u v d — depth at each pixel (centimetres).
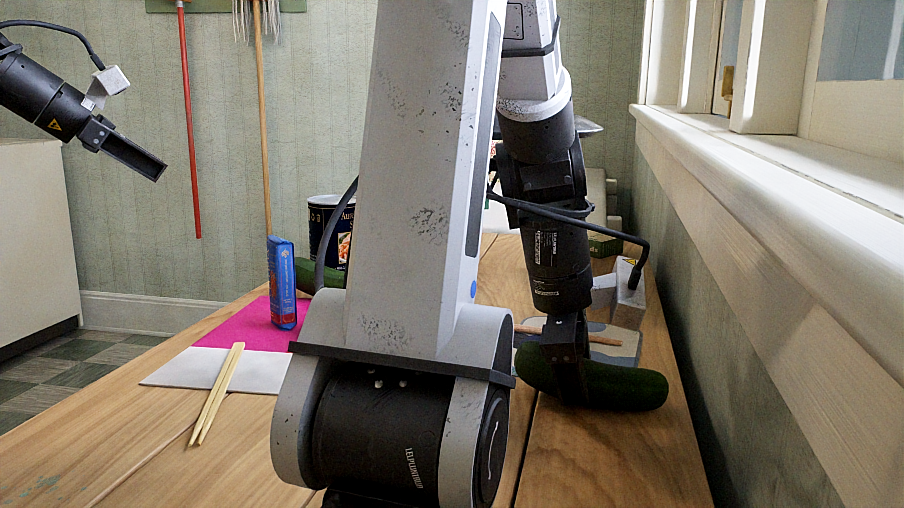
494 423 28.6
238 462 55.5
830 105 67.0
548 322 59.7
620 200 266.9
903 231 25.8
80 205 317.8
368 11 269.3
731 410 59.7
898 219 29.3
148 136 302.1
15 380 273.9
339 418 28.4
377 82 30.0
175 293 318.8
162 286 319.3
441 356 28.4
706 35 136.9
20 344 293.2
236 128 292.6
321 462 28.7
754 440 51.1
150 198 309.4
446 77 29.0
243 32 272.8
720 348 66.5
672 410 65.5
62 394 262.4
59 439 58.6
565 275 58.7
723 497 60.7
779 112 78.0
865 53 74.8
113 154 75.3
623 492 52.2
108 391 67.8
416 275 28.9
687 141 69.5
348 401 28.7
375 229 29.6
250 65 284.5
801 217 29.2
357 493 28.1
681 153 70.3
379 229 29.5
